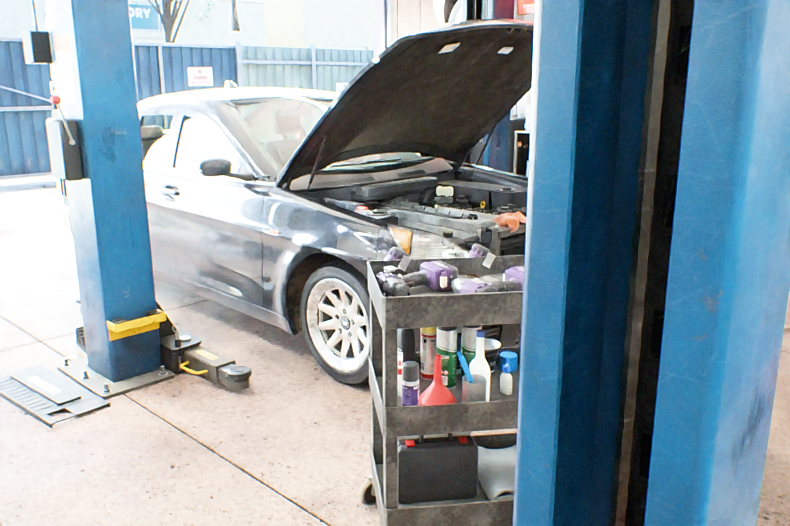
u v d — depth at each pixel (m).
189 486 2.693
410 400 2.119
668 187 0.661
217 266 4.175
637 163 0.706
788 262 0.610
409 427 2.103
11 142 10.291
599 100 0.676
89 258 3.497
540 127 0.599
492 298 2.038
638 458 0.741
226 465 2.838
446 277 2.229
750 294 0.551
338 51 14.204
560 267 0.610
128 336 3.585
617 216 0.731
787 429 3.122
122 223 3.461
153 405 3.362
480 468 2.433
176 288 5.246
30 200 9.083
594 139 0.682
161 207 4.490
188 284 4.508
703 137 0.508
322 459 2.883
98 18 3.215
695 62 0.502
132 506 2.567
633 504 0.755
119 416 3.254
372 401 2.475
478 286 2.072
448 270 2.235
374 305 2.205
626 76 0.698
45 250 6.421
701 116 0.506
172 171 4.493
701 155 0.511
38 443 3.013
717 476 0.571
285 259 3.658
